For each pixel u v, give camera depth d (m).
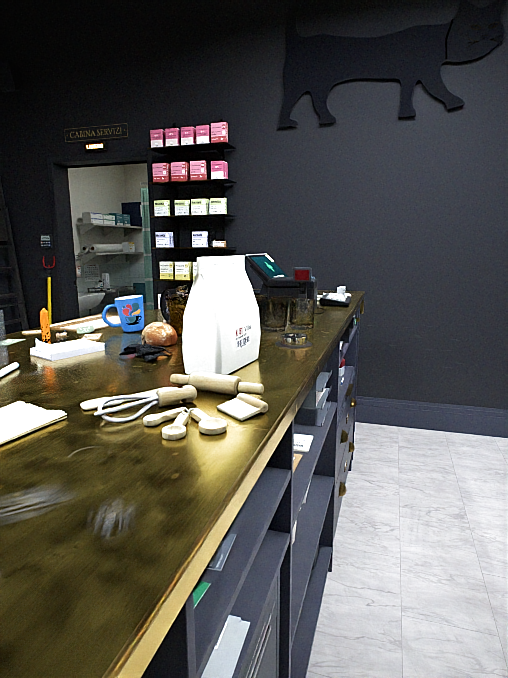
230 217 3.562
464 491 2.545
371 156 3.176
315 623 1.511
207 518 0.456
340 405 1.988
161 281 3.847
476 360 3.226
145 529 0.439
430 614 1.696
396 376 3.415
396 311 3.325
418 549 2.060
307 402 1.526
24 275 4.260
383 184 3.187
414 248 3.207
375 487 2.591
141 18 3.470
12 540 0.423
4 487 0.517
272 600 0.913
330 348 1.300
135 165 6.076
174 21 3.401
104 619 0.333
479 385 3.252
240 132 3.413
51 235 4.074
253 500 0.833
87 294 5.188
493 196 3.002
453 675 1.454
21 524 0.448
